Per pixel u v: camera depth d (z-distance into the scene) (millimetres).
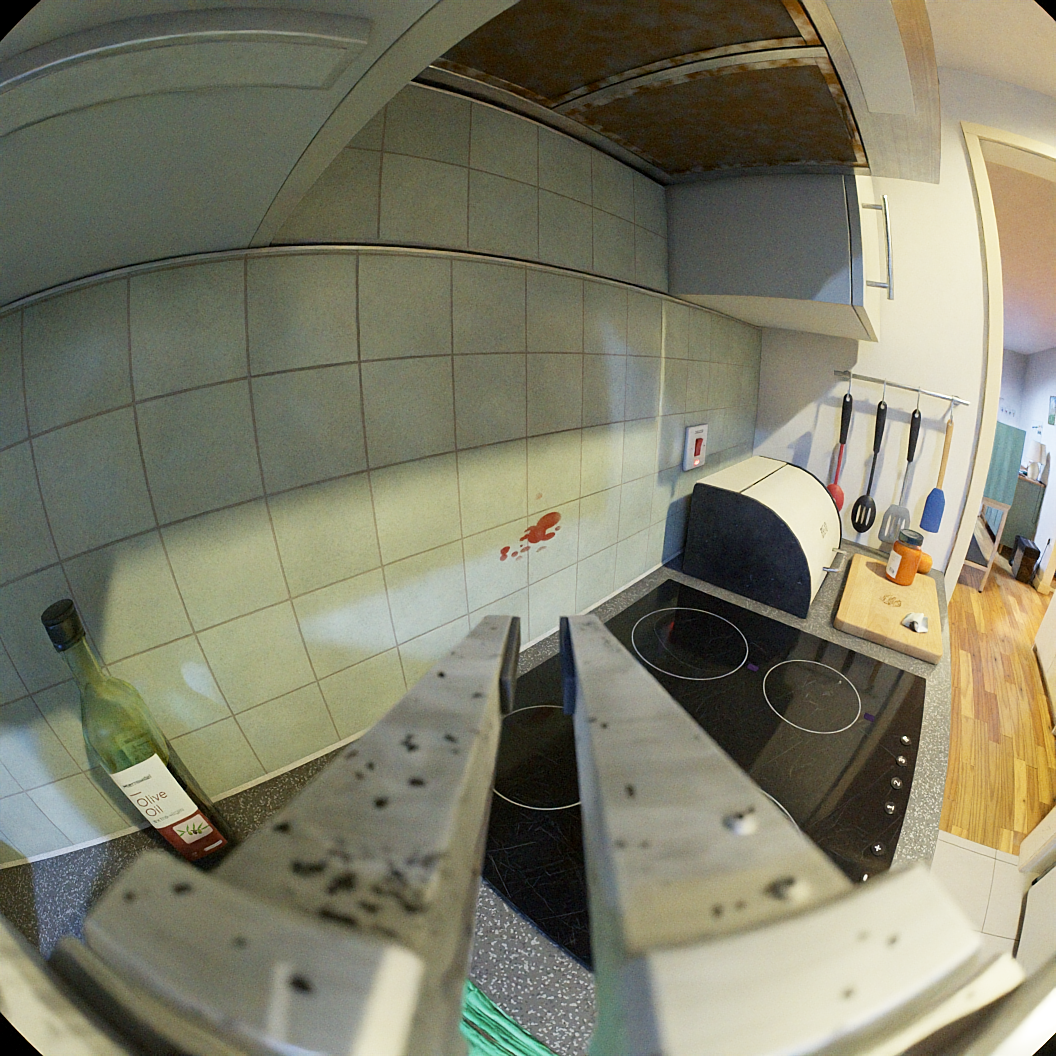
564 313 499
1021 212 586
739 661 565
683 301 677
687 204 554
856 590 689
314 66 62
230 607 318
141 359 214
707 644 607
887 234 380
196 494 277
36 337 137
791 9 105
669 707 53
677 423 761
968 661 1553
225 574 309
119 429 216
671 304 655
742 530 710
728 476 801
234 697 333
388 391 377
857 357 822
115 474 221
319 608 384
